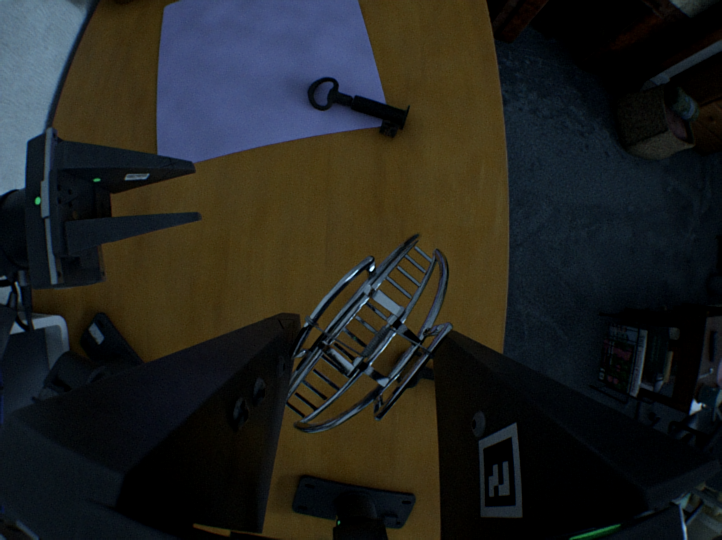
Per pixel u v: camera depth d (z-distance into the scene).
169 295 0.409
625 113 1.215
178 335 0.410
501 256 0.454
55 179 0.130
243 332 0.077
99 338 0.386
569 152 1.262
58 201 0.134
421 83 0.442
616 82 1.207
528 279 1.238
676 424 0.914
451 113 0.446
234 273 0.418
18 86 0.288
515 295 1.232
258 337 0.074
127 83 0.396
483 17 0.453
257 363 0.062
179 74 0.405
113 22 0.387
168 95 0.404
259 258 0.421
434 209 0.444
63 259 0.146
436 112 0.444
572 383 1.268
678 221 1.354
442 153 0.445
